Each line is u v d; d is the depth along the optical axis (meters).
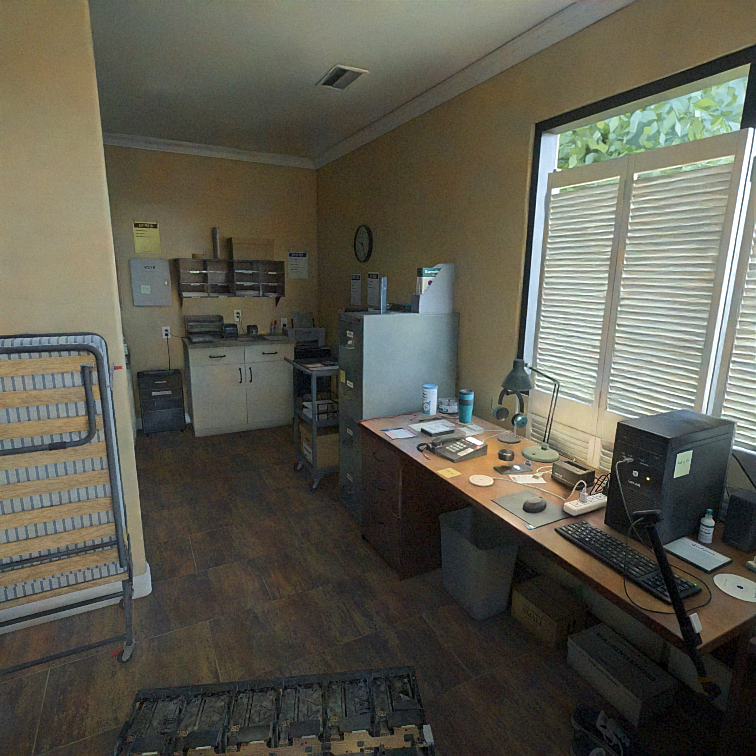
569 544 1.477
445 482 1.925
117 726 1.652
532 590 2.169
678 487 1.442
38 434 1.639
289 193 4.929
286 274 5.082
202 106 3.391
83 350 1.661
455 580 2.289
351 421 2.973
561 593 2.152
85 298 1.969
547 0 2.011
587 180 2.045
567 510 1.661
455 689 1.821
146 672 1.874
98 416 1.713
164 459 3.968
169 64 2.702
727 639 1.133
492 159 2.639
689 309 1.716
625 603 1.226
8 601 1.794
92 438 1.687
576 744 1.544
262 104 3.330
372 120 3.642
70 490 1.728
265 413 4.683
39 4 1.725
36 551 1.707
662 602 1.221
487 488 1.853
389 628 2.127
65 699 1.752
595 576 1.322
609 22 1.956
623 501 1.447
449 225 3.041
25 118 1.769
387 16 2.157
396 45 2.432
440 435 2.440
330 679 1.685
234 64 2.688
